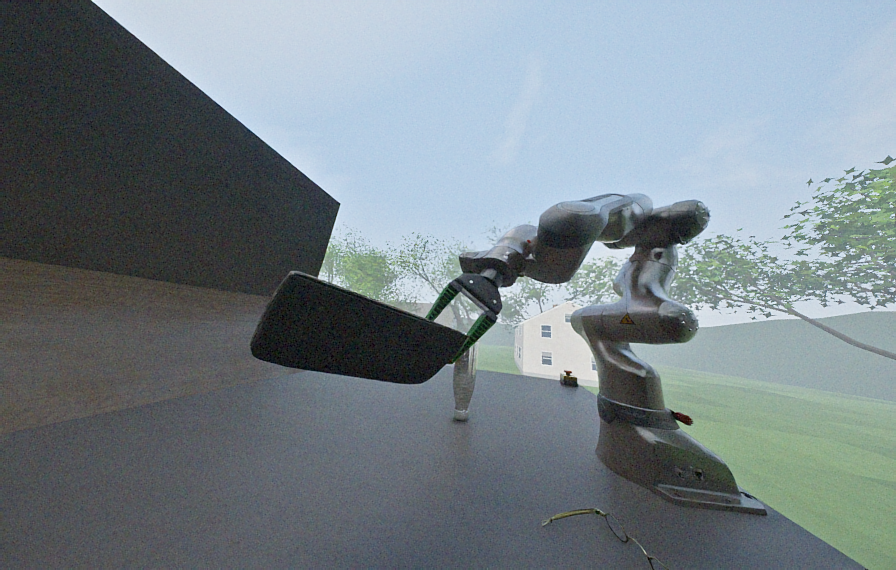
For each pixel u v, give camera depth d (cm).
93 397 60.8
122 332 78.7
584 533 25.6
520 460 39.2
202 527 22.5
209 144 124.1
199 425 41.7
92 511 23.2
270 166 156.9
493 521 26.2
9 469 27.7
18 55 74.9
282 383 70.7
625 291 47.5
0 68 72.3
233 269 137.8
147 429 38.9
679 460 35.0
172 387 74.9
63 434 35.5
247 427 42.4
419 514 26.3
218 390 60.1
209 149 124.2
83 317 74.7
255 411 49.4
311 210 192.0
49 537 20.4
